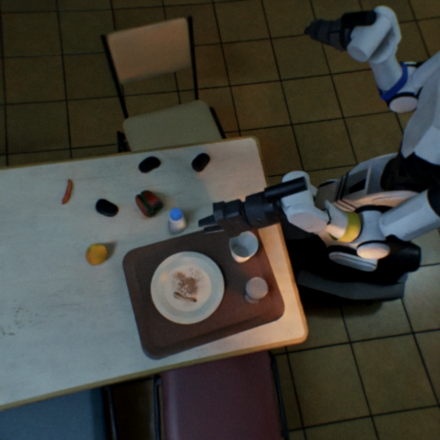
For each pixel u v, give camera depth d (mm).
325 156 2469
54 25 2666
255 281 1291
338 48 1270
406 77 1317
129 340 1327
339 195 1596
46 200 1473
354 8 2865
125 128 1941
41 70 2549
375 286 2037
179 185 1523
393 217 1086
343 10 2855
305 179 1029
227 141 1599
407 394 2042
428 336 2142
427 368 2089
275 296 1386
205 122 1976
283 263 1444
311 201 998
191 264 1414
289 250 2051
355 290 2024
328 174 2428
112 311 1355
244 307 1380
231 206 1052
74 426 1513
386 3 2892
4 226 1432
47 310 1346
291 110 2567
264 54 2699
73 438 1501
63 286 1374
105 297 1369
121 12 2738
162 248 1424
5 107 2450
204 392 1572
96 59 2604
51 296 1361
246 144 1600
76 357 1303
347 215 1100
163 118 1969
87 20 2698
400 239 1093
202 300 1376
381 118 2581
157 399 1587
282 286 1415
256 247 1347
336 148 2492
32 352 1302
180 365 1311
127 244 1434
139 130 1939
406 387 2053
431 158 1057
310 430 1961
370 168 1467
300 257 2044
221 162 1567
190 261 1412
